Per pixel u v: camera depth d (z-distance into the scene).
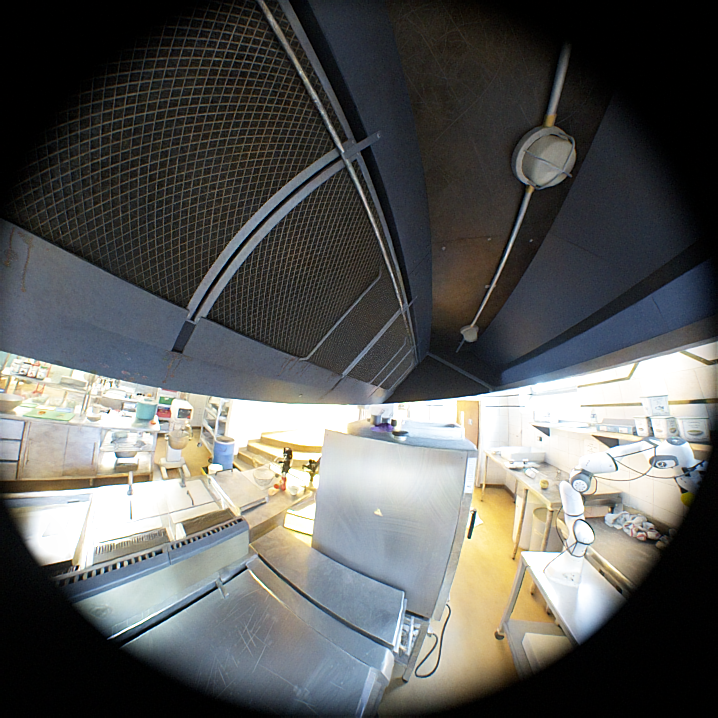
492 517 1.406
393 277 0.419
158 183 0.077
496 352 0.968
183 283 0.155
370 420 1.265
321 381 0.521
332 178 0.186
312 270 0.276
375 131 0.152
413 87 0.108
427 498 0.559
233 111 0.071
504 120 0.107
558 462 1.047
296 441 3.466
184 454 2.203
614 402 0.542
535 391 2.016
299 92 0.083
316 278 0.291
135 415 1.410
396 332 0.686
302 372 0.429
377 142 0.167
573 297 0.303
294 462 2.749
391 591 0.366
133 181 0.060
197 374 0.235
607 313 0.209
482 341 1.038
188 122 0.057
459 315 0.820
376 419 1.228
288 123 0.106
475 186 0.247
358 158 0.179
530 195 0.200
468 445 0.633
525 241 0.321
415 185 0.265
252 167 0.124
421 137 0.187
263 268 0.219
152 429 1.360
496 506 1.621
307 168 0.157
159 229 0.103
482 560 0.797
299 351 0.383
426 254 0.459
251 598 0.262
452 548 0.404
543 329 0.499
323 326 0.383
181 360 0.200
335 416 6.303
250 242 0.182
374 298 0.444
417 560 0.436
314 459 1.651
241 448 2.797
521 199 0.226
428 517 0.517
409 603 0.329
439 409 3.377
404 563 0.450
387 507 0.615
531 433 1.731
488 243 0.380
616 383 0.545
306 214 0.205
